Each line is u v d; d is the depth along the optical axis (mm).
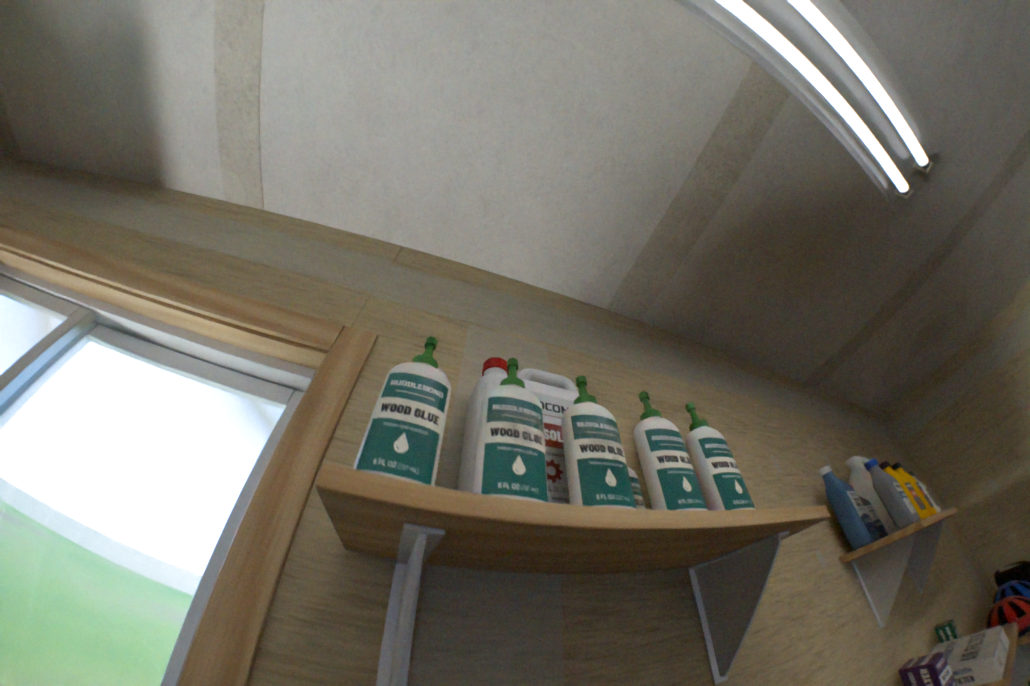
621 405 667
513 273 890
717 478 337
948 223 666
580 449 304
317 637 231
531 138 650
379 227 786
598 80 562
